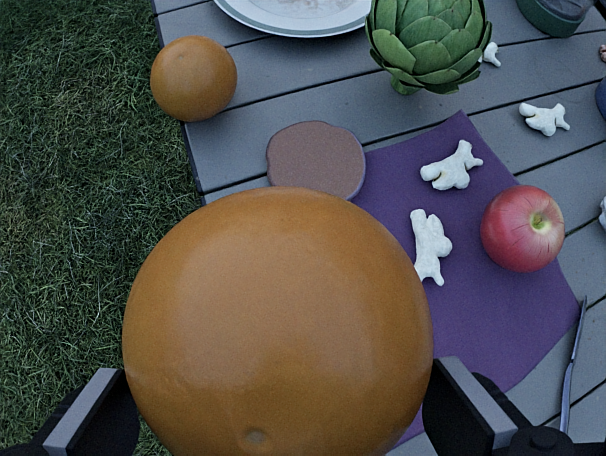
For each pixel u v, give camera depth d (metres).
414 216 0.372
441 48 0.312
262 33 0.444
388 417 0.078
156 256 0.091
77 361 0.941
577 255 0.382
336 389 0.073
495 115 0.430
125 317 0.092
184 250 0.086
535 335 0.351
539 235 0.317
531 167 0.413
